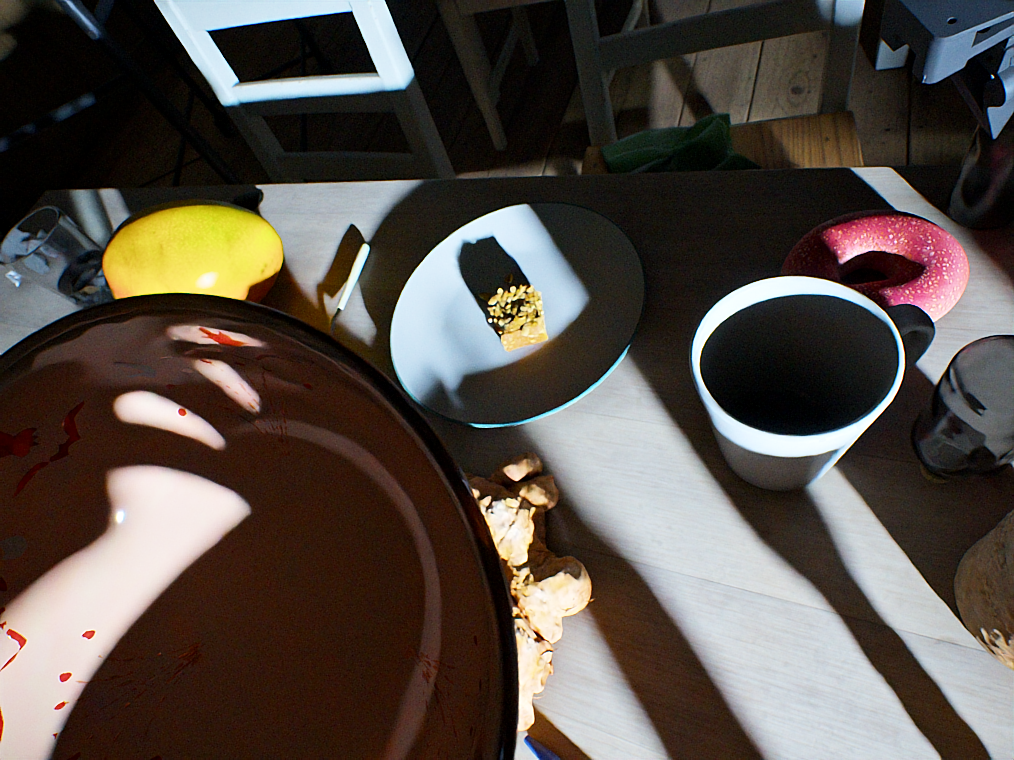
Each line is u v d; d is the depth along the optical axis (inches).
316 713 6.56
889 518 11.78
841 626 11.19
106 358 5.22
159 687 6.60
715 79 62.49
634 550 13.11
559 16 77.93
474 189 20.81
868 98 54.55
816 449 9.64
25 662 5.92
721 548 12.54
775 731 10.76
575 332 16.10
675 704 11.46
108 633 6.52
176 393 6.08
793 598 11.66
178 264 18.10
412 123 30.52
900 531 11.61
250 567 6.93
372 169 35.42
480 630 5.54
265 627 6.86
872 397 10.11
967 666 10.31
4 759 5.51
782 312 11.34
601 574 13.09
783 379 12.96
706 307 15.46
